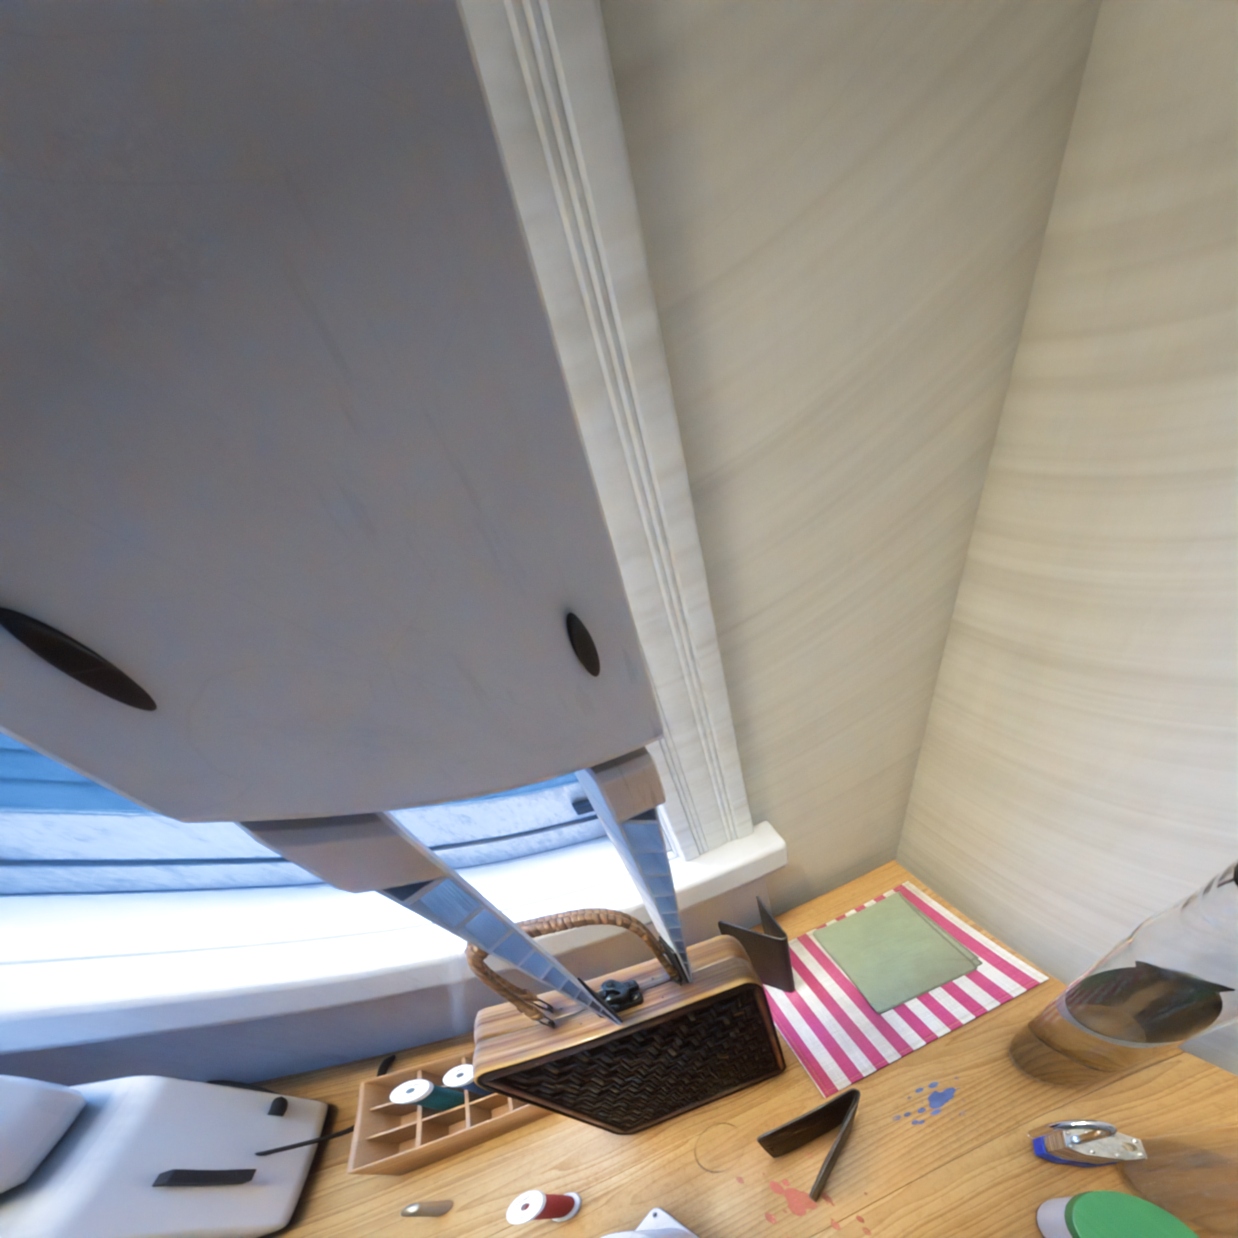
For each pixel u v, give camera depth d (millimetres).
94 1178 318
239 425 75
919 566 366
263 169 71
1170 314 285
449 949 366
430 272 77
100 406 72
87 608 77
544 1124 383
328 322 75
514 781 103
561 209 245
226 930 385
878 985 408
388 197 74
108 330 70
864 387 310
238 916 417
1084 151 309
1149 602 296
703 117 259
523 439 85
